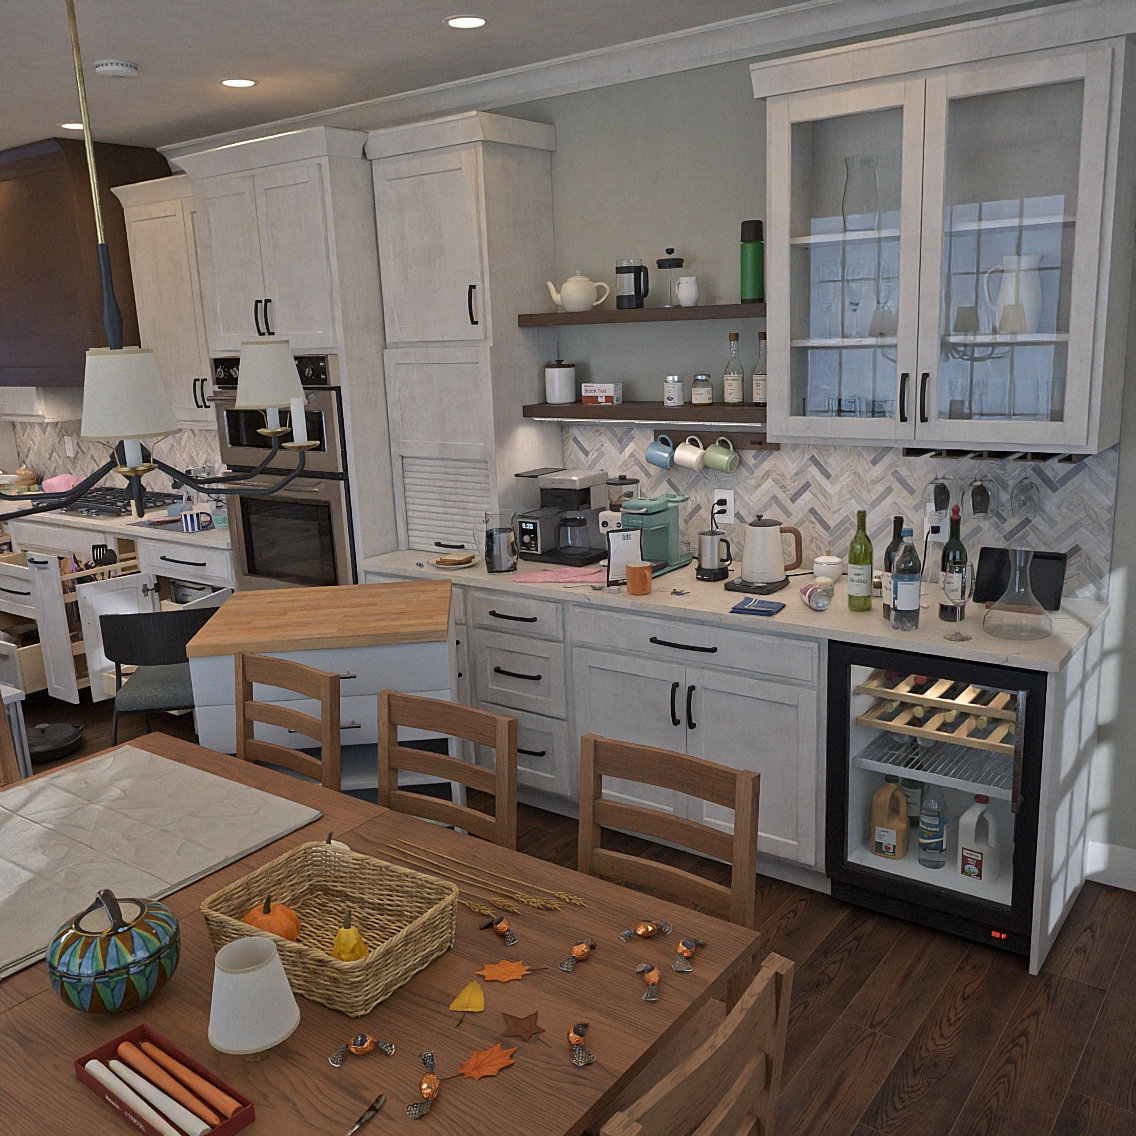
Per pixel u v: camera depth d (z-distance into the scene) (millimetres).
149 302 5286
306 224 4069
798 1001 2879
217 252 4418
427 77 4103
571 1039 1576
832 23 3338
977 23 2796
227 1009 1535
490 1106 1474
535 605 3761
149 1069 1545
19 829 2353
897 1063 2627
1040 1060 2617
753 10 3381
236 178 4240
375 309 4205
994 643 2884
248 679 2967
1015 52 2784
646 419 3779
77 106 4350
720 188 3701
